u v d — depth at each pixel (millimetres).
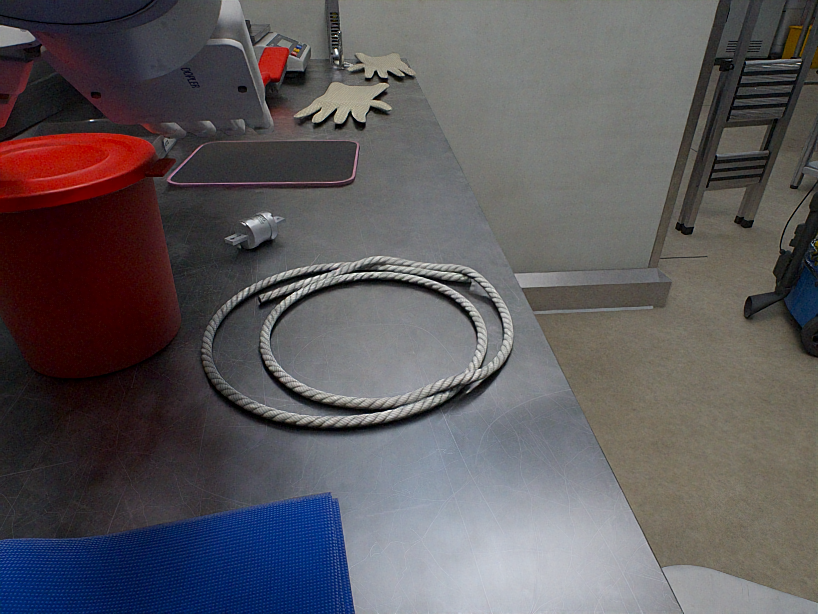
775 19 6781
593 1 1578
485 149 1784
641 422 1598
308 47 1452
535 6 1572
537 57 1646
